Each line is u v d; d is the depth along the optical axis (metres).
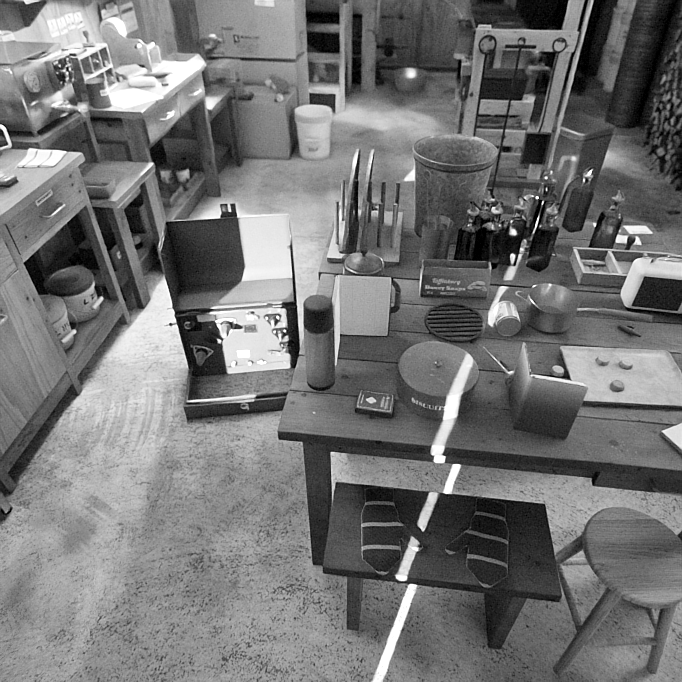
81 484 2.022
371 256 1.502
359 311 1.480
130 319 2.779
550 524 1.897
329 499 1.537
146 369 2.504
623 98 4.839
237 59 4.245
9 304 1.898
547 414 1.215
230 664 1.555
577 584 1.734
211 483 2.026
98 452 2.137
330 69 5.491
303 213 3.701
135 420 2.265
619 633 1.620
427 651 1.581
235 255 2.314
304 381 1.395
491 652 1.579
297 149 4.603
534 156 2.935
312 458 1.390
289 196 3.904
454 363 1.320
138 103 2.700
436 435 1.258
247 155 4.429
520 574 1.308
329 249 1.925
